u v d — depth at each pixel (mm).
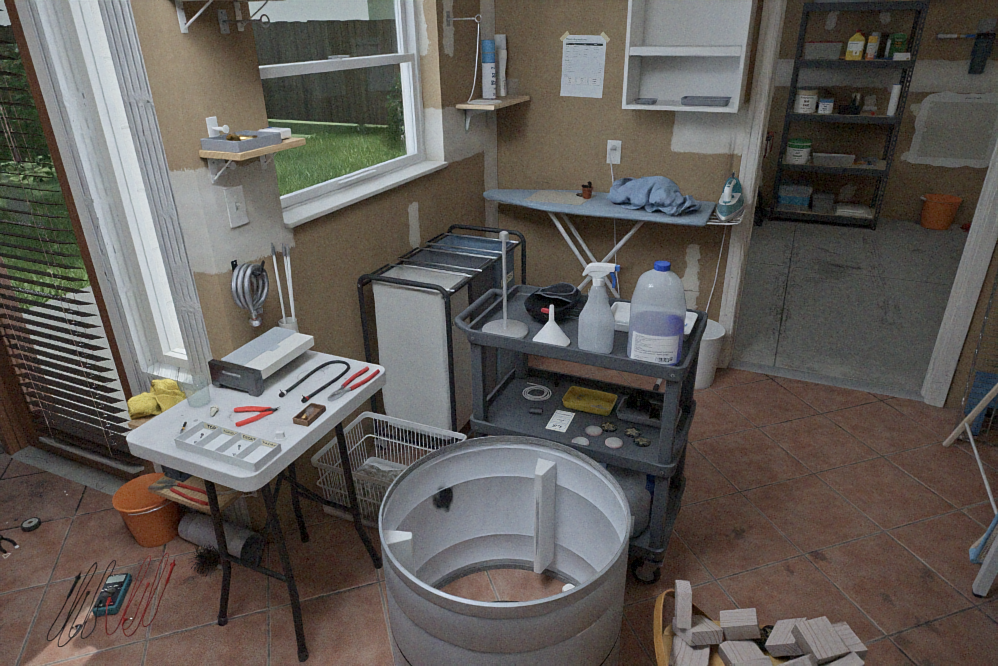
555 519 2123
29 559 2343
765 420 3069
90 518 2533
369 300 2691
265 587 2208
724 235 3216
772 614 2074
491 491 2126
